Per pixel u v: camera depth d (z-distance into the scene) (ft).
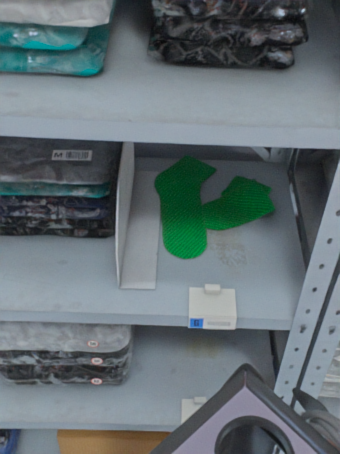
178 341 4.101
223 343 4.104
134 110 2.097
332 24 2.662
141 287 2.958
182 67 2.337
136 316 2.861
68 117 2.046
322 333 2.923
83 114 2.064
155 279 3.001
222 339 4.128
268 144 2.109
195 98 2.172
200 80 2.269
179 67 2.337
